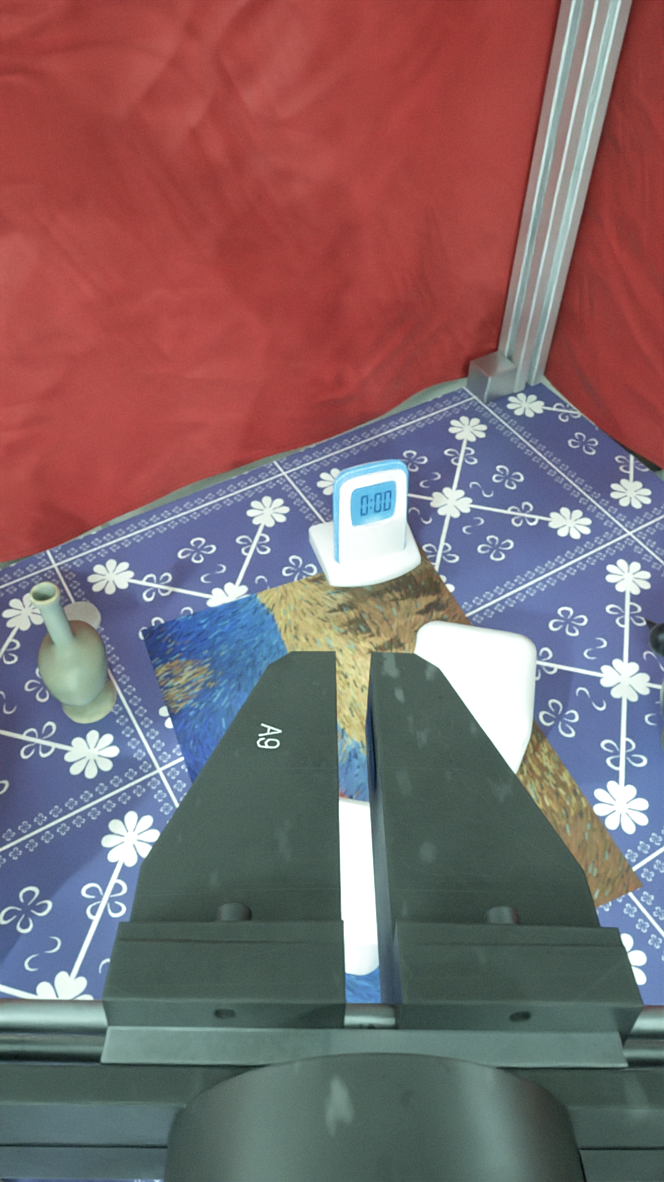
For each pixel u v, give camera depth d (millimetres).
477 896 136
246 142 615
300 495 817
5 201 553
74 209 582
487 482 828
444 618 718
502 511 802
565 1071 113
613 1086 112
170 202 618
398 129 668
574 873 140
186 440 787
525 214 789
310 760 159
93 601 733
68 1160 119
